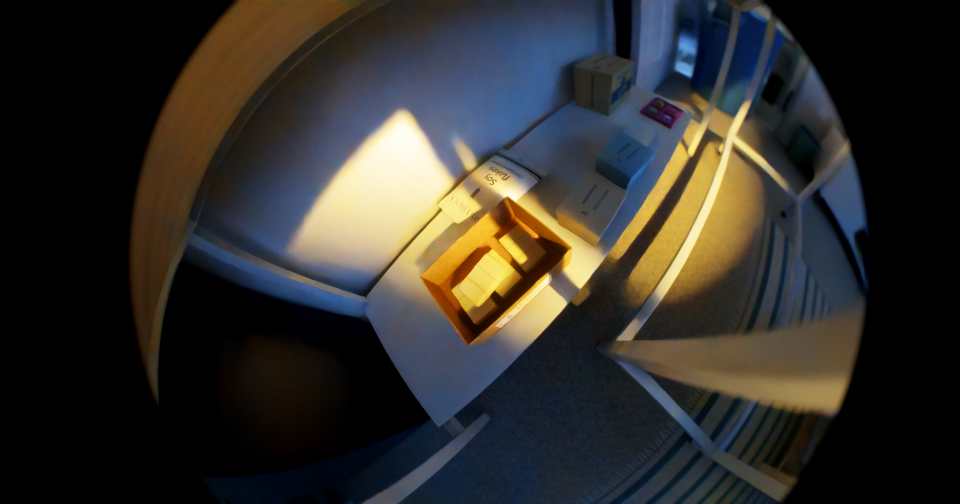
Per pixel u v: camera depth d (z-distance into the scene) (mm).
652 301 375
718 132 575
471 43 304
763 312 328
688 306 447
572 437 421
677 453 299
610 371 461
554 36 389
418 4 178
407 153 407
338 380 333
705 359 89
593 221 365
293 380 233
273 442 112
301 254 344
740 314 370
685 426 252
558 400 470
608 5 304
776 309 302
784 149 381
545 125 567
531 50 395
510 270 408
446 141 456
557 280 403
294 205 281
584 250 408
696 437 228
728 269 427
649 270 517
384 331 467
